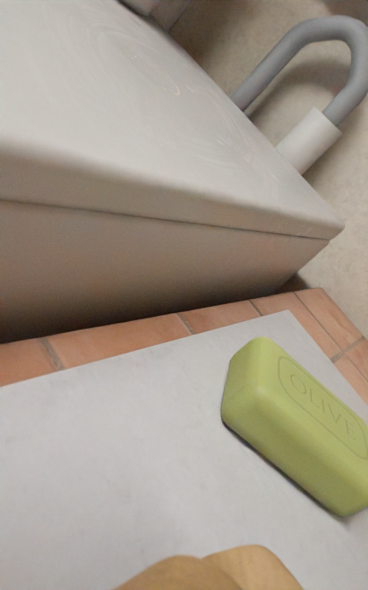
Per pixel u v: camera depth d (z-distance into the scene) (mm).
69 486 150
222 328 294
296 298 436
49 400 167
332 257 521
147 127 216
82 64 215
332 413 240
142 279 248
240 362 242
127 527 154
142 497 166
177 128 253
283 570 154
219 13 574
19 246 161
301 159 486
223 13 571
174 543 162
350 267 512
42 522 136
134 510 160
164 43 446
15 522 131
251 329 321
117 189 168
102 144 164
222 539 177
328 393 253
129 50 310
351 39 460
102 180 159
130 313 279
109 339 215
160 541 159
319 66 517
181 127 261
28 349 179
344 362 406
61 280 197
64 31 232
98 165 154
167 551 158
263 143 437
